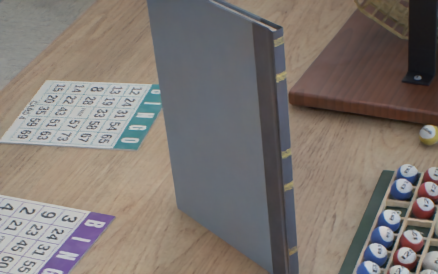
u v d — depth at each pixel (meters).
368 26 1.338
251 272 1.016
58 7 3.378
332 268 1.006
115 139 1.235
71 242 1.085
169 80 1.005
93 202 1.141
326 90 1.224
